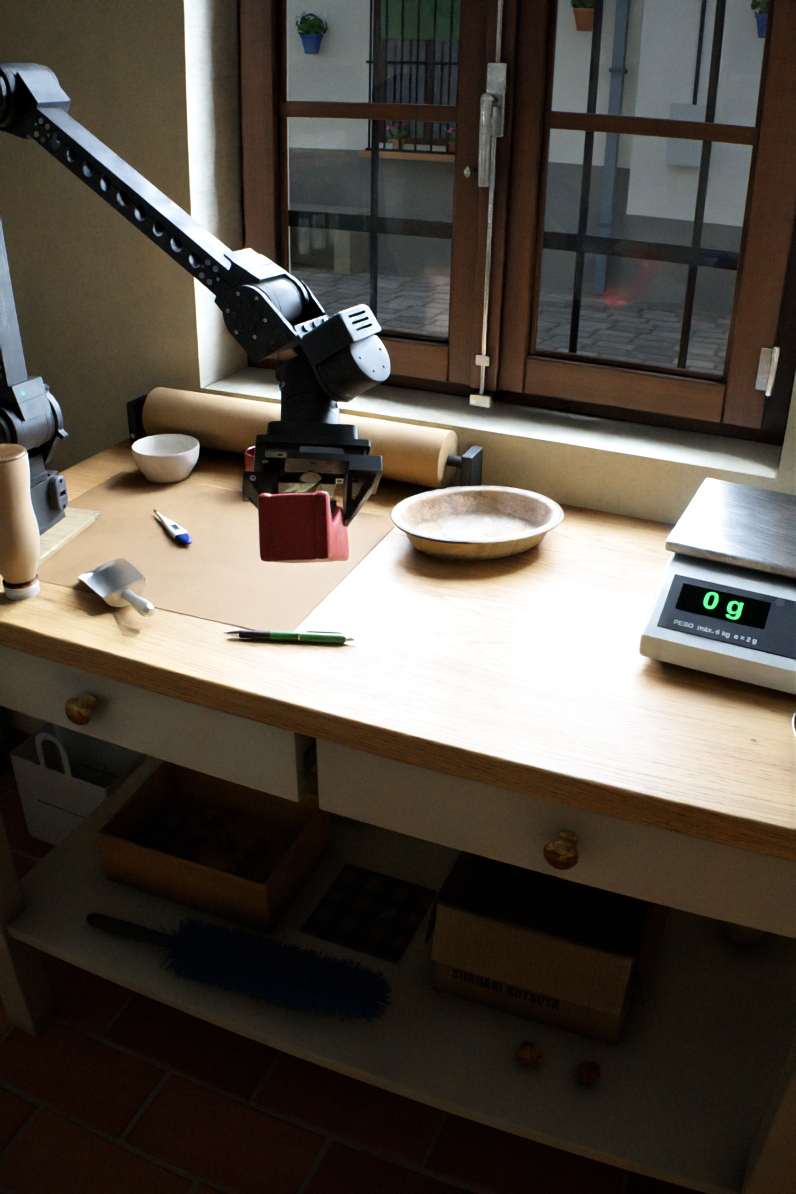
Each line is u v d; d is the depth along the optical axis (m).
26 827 1.972
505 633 1.090
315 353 0.917
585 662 1.043
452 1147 1.393
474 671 1.019
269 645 1.047
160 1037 1.541
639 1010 1.334
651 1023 1.314
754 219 1.264
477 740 0.913
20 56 1.437
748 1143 1.143
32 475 1.220
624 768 0.883
